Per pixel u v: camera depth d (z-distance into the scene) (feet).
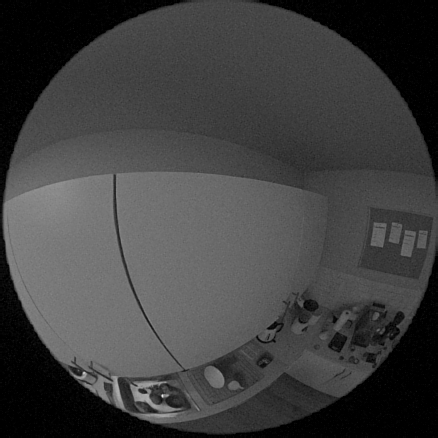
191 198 0.704
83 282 0.363
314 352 1.293
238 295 1.010
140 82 0.481
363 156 1.248
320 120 0.935
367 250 1.852
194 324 0.795
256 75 0.552
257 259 1.073
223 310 0.940
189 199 0.699
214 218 0.797
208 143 1.826
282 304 1.673
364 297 1.559
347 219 2.547
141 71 0.363
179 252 0.697
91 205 0.409
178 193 0.662
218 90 0.784
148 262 0.602
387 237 1.234
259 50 0.275
